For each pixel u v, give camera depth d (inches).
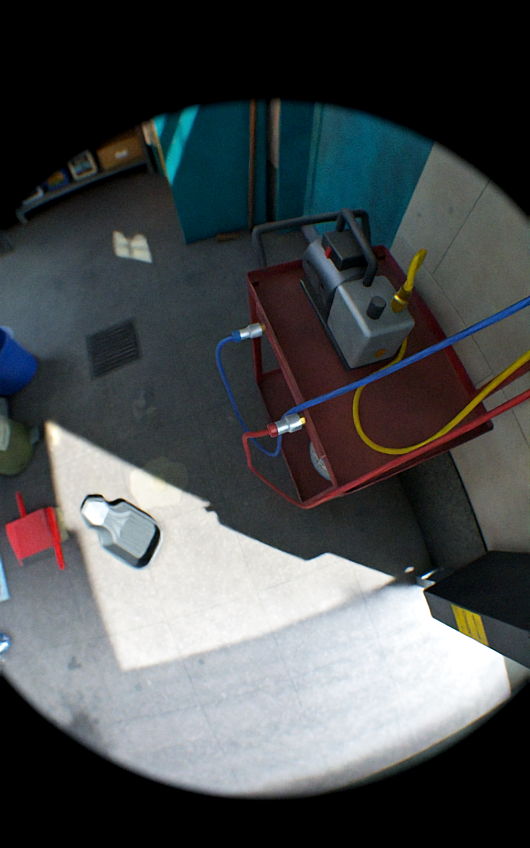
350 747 37.70
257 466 49.26
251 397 52.11
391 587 44.58
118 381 52.89
